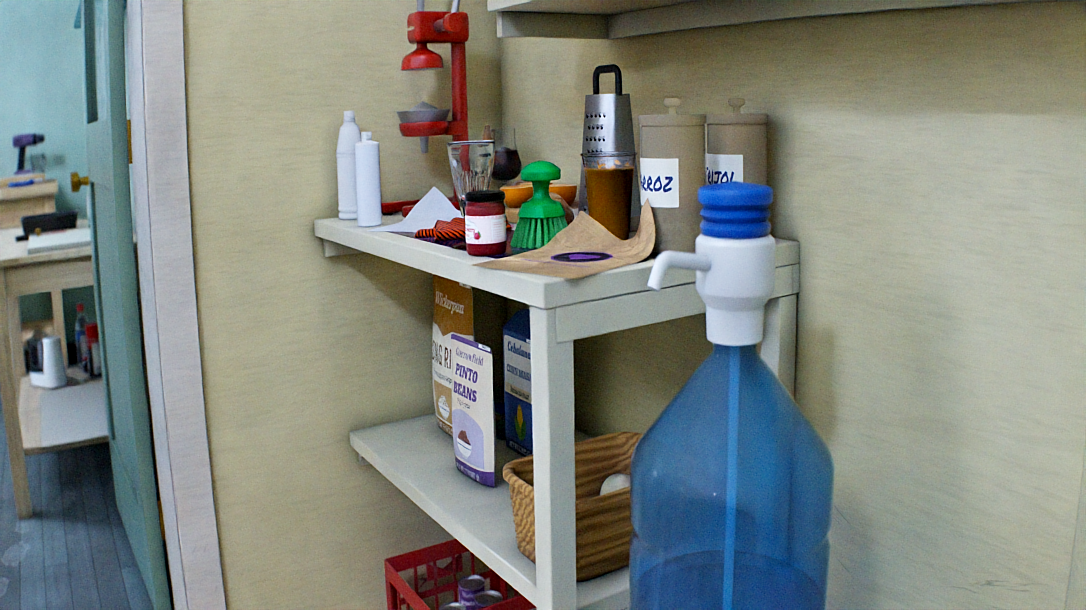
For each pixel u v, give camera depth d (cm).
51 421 305.2
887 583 131.1
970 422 116.2
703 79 159.6
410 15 195.1
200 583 192.4
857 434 135.2
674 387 175.0
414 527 222.9
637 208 166.1
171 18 177.3
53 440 285.6
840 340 137.0
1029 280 106.2
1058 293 102.4
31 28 451.8
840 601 140.2
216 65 185.4
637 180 165.9
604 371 195.7
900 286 125.7
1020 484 109.1
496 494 173.1
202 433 190.0
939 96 116.3
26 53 451.9
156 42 176.2
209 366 191.3
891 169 125.3
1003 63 106.5
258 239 194.7
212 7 183.4
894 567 129.8
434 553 216.2
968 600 117.4
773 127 145.7
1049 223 102.8
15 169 455.6
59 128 467.4
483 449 175.1
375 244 167.7
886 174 126.2
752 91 149.1
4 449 344.1
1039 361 105.6
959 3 109.5
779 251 140.2
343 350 208.3
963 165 114.0
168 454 187.7
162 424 191.0
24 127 456.0
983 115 110.2
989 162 110.2
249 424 197.5
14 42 447.3
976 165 112.1
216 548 193.9
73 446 289.3
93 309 488.6
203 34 183.0
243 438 197.0
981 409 114.4
